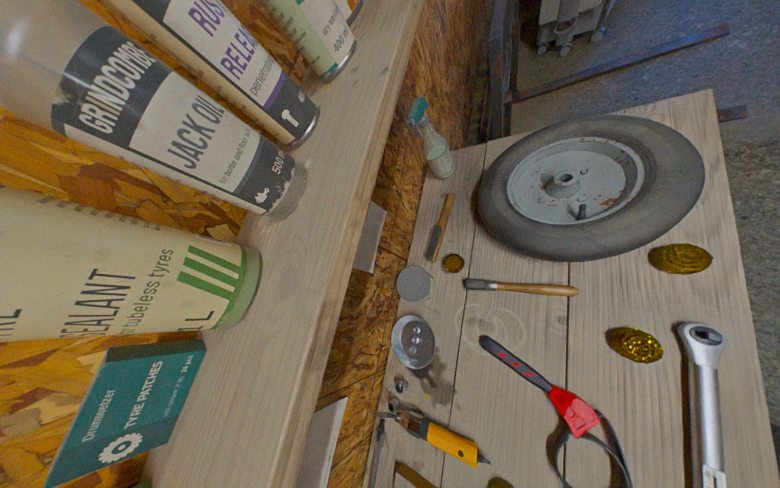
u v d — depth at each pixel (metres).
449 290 0.561
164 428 0.182
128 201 0.186
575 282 0.416
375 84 0.166
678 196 0.315
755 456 0.264
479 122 1.343
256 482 0.106
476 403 0.449
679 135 0.339
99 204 0.173
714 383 0.285
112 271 0.106
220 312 0.152
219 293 0.147
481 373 0.460
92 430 0.148
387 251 0.592
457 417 0.461
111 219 0.116
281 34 0.289
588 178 0.418
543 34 1.449
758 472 0.260
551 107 1.395
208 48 0.144
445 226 0.609
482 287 0.489
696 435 0.283
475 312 0.506
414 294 0.530
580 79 1.317
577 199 0.417
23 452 0.152
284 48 0.294
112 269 0.106
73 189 0.162
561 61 1.457
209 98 0.126
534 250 0.415
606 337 0.369
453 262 0.543
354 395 0.510
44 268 0.090
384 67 0.167
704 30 1.061
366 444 0.576
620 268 0.385
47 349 0.158
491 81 0.753
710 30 1.035
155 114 0.102
